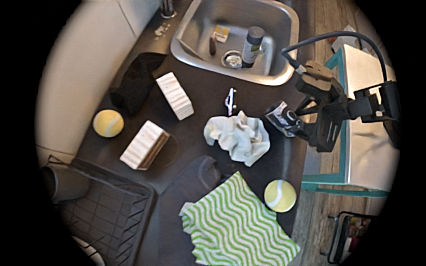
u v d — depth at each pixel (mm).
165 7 489
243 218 341
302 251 1109
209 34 721
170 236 332
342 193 854
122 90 376
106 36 376
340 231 1154
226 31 707
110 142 397
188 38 566
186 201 346
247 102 445
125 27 431
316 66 237
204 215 329
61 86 296
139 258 322
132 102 389
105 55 396
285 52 222
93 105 407
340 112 253
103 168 365
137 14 458
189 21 531
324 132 265
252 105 443
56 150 320
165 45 494
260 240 330
